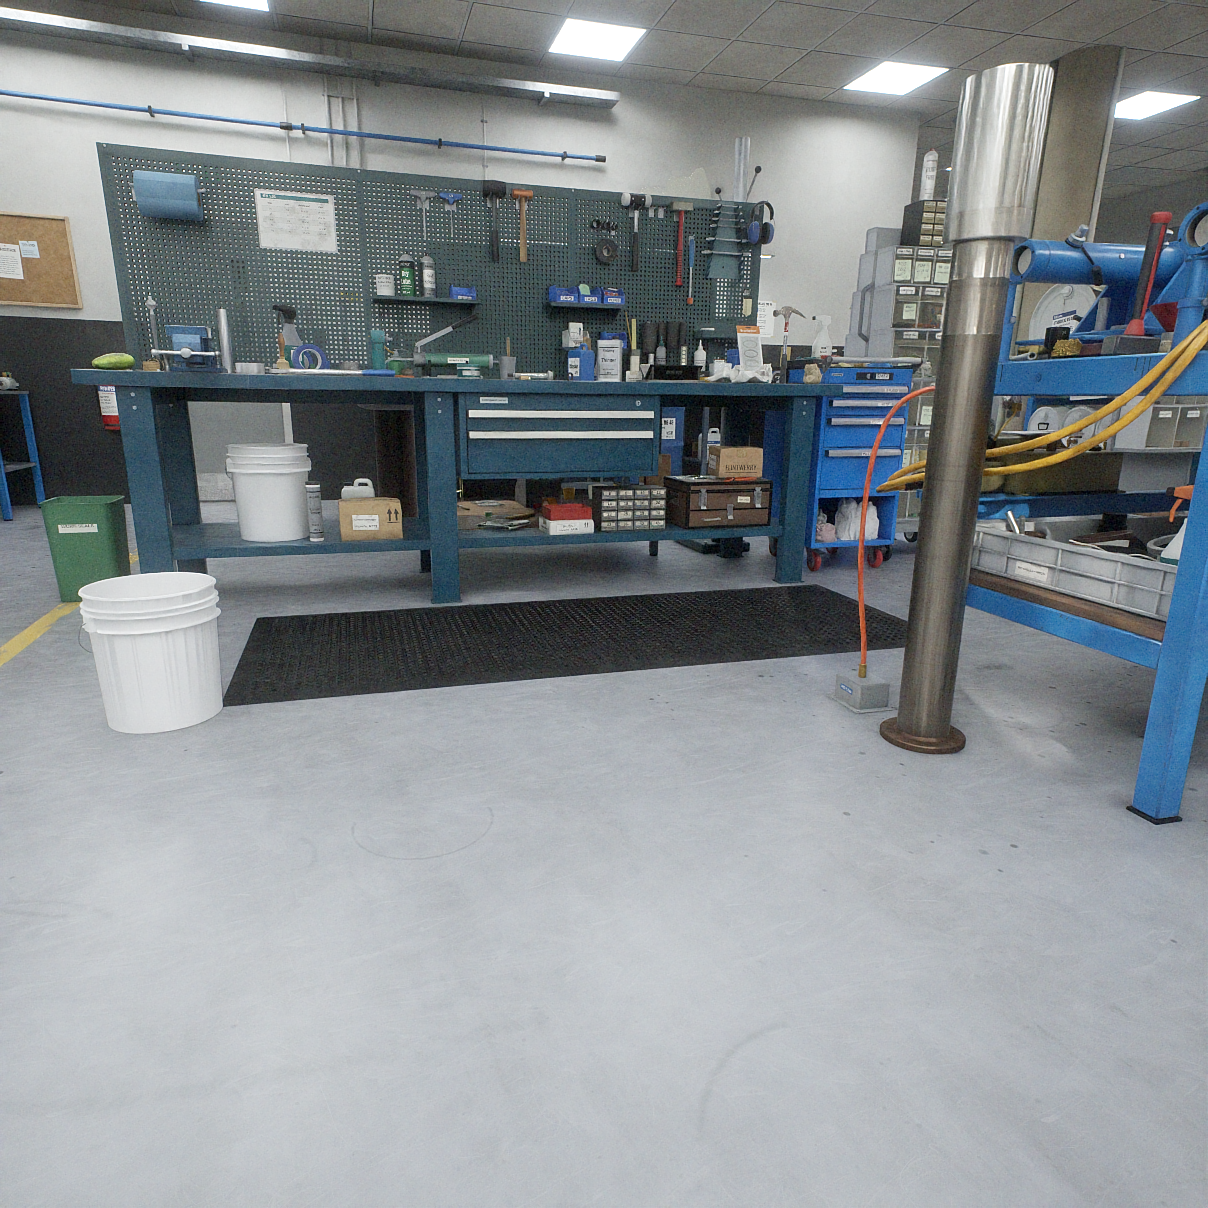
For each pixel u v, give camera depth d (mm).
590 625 3061
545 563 4220
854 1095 1035
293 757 1954
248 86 5763
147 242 3392
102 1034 1124
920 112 7166
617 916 1372
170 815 1688
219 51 5528
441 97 6105
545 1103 1016
